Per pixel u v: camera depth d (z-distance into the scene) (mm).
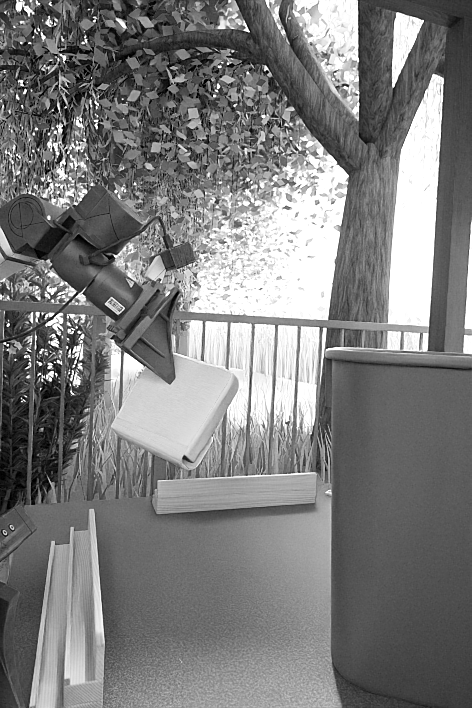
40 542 859
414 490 495
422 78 3817
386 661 515
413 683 508
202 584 741
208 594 713
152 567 787
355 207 4123
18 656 561
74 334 2593
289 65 4002
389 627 512
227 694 516
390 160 4116
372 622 517
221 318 2174
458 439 479
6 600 347
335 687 534
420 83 3834
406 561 502
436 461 487
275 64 4037
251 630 630
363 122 4103
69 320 3037
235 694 517
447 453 483
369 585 516
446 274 1908
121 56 4754
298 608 687
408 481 496
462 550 486
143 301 592
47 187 4931
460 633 492
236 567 800
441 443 484
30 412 1953
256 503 1085
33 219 564
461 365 466
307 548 885
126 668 549
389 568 507
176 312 2110
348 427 525
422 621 502
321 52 7044
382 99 3913
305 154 7560
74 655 517
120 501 1084
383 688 518
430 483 490
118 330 585
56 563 761
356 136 4119
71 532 810
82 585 659
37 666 518
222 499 1060
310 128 4178
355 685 533
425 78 3824
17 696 343
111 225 556
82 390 2745
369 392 505
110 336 603
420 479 492
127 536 901
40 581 728
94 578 607
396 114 3937
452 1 1859
